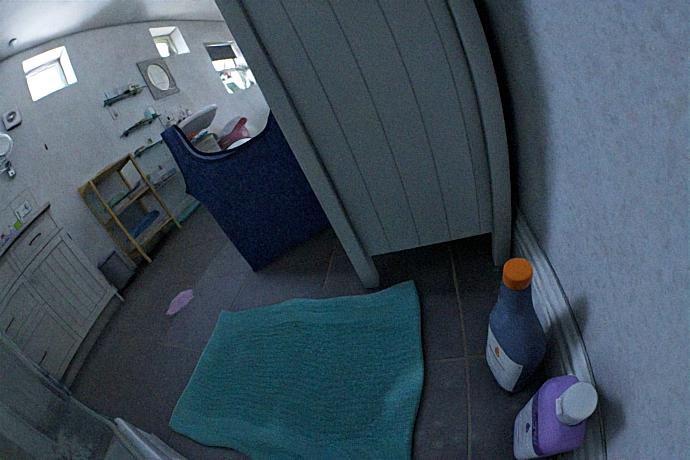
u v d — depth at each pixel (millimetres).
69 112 1126
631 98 72
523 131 288
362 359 440
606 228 144
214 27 2912
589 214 171
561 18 100
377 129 366
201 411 450
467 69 279
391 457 279
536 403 166
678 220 55
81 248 1274
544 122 217
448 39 258
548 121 206
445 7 228
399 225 475
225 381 509
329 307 578
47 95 871
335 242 800
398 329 462
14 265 561
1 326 392
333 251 769
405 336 444
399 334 453
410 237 488
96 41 1200
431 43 268
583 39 91
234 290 819
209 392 492
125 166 1725
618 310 127
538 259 325
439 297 490
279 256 868
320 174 422
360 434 326
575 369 188
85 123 1301
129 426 339
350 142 388
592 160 146
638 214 97
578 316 208
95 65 1276
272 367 501
